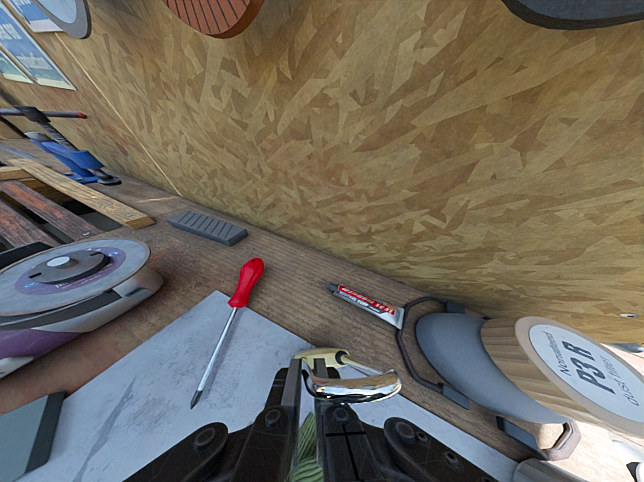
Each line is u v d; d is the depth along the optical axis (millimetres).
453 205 135
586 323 164
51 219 284
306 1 89
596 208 100
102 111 265
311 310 202
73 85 243
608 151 83
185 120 198
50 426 110
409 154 122
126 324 169
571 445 130
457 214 139
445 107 96
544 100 80
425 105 99
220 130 185
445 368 153
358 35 90
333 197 186
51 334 128
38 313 115
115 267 143
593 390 98
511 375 118
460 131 101
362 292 232
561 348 116
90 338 157
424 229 165
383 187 150
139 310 181
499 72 80
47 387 129
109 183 347
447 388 141
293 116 138
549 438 136
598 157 85
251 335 170
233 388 137
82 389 128
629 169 84
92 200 306
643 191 87
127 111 235
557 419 120
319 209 212
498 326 139
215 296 200
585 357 113
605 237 108
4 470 93
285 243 299
